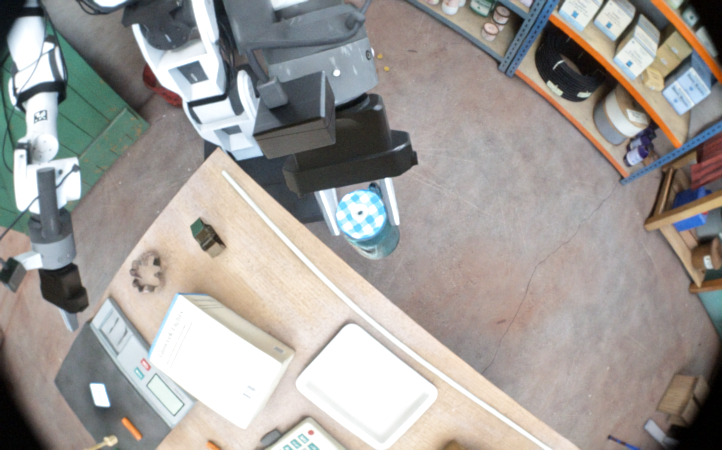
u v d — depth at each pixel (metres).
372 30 1.733
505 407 0.553
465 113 1.625
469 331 1.407
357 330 0.564
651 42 0.923
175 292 0.597
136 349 0.542
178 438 0.531
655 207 1.533
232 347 0.458
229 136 1.180
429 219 1.512
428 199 1.531
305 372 0.548
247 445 0.535
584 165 1.577
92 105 1.171
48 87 0.415
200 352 0.455
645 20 0.955
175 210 0.631
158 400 0.521
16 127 0.852
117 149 1.507
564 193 1.543
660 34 1.006
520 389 1.343
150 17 0.514
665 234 1.381
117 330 0.565
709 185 1.319
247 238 0.621
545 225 1.508
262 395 0.444
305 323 0.590
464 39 1.730
